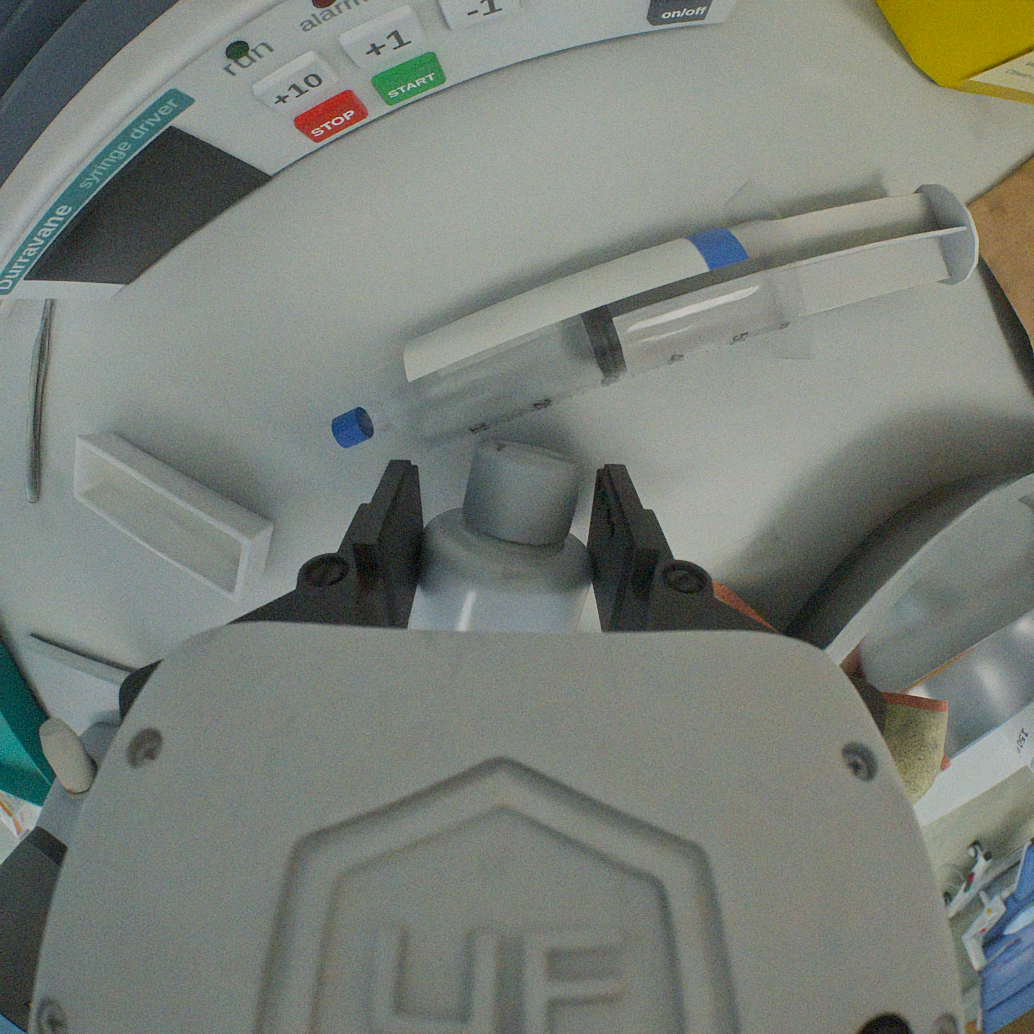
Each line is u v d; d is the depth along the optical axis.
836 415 0.135
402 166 0.125
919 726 0.125
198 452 0.163
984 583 0.142
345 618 0.078
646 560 0.094
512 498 0.113
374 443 0.155
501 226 0.129
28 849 0.125
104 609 0.198
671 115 0.112
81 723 0.220
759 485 0.145
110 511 0.157
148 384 0.156
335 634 0.056
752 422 0.139
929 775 0.117
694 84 0.107
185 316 0.146
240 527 0.152
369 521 0.098
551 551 0.122
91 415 0.164
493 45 0.093
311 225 0.133
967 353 0.120
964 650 0.152
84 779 0.167
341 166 0.126
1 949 0.068
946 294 0.115
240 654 0.053
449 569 0.114
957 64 0.066
